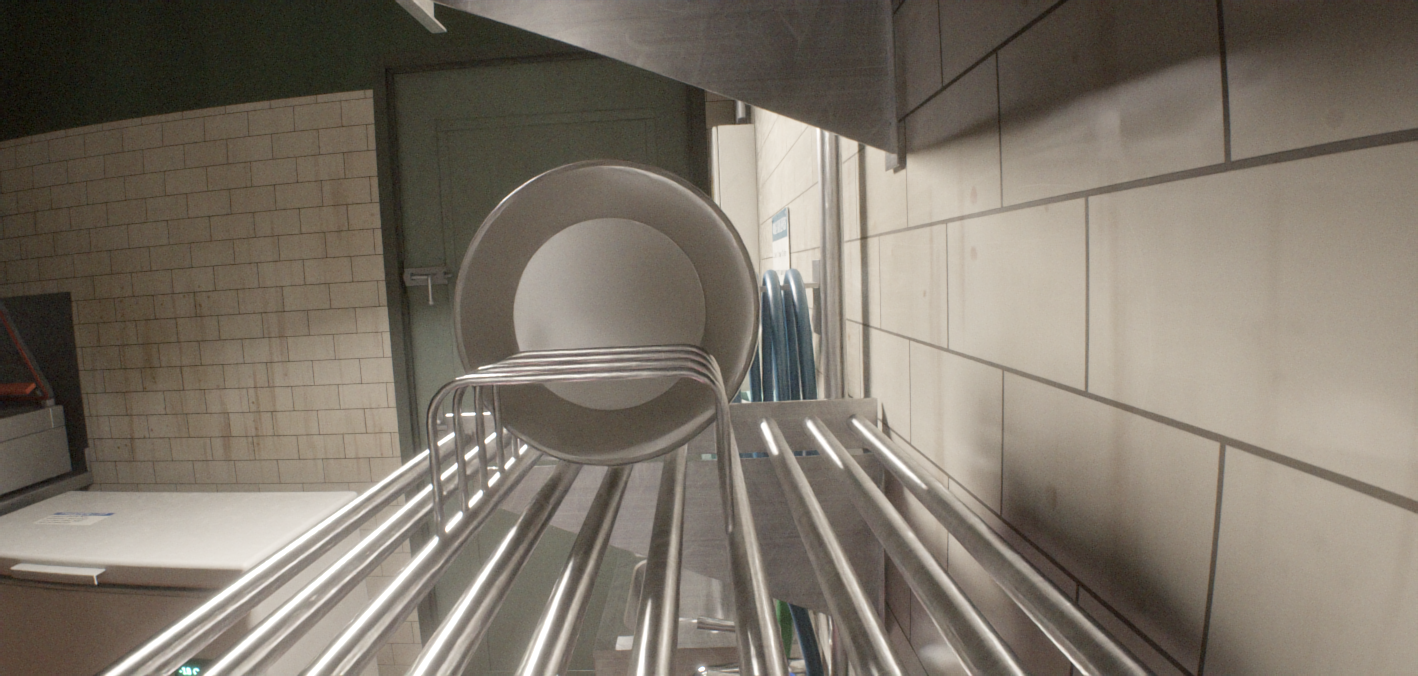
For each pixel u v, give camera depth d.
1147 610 0.220
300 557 0.324
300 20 1.966
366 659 0.238
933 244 0.428
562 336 0.465
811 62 0.487
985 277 0.351
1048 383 0.290
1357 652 0.132
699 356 0.395
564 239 0.468
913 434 0.486
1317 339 0.149
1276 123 0.157
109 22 1.980
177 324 2.069
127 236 2.046
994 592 0.352
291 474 2.105
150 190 2.030
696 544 0.583
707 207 0.452
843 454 0.449
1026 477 0.313
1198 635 0.193
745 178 1.536
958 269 0.388
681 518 0.359
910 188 0.468
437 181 2.040
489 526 2.142
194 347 2.075
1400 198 0.122
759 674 0.208
